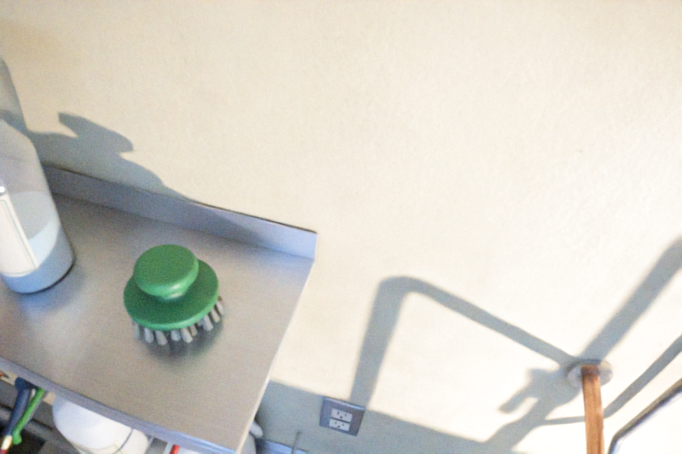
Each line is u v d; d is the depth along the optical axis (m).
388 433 0.757
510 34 0.294
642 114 0.304
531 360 0.528
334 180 0.415
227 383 0.379
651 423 0.568
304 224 0.464
